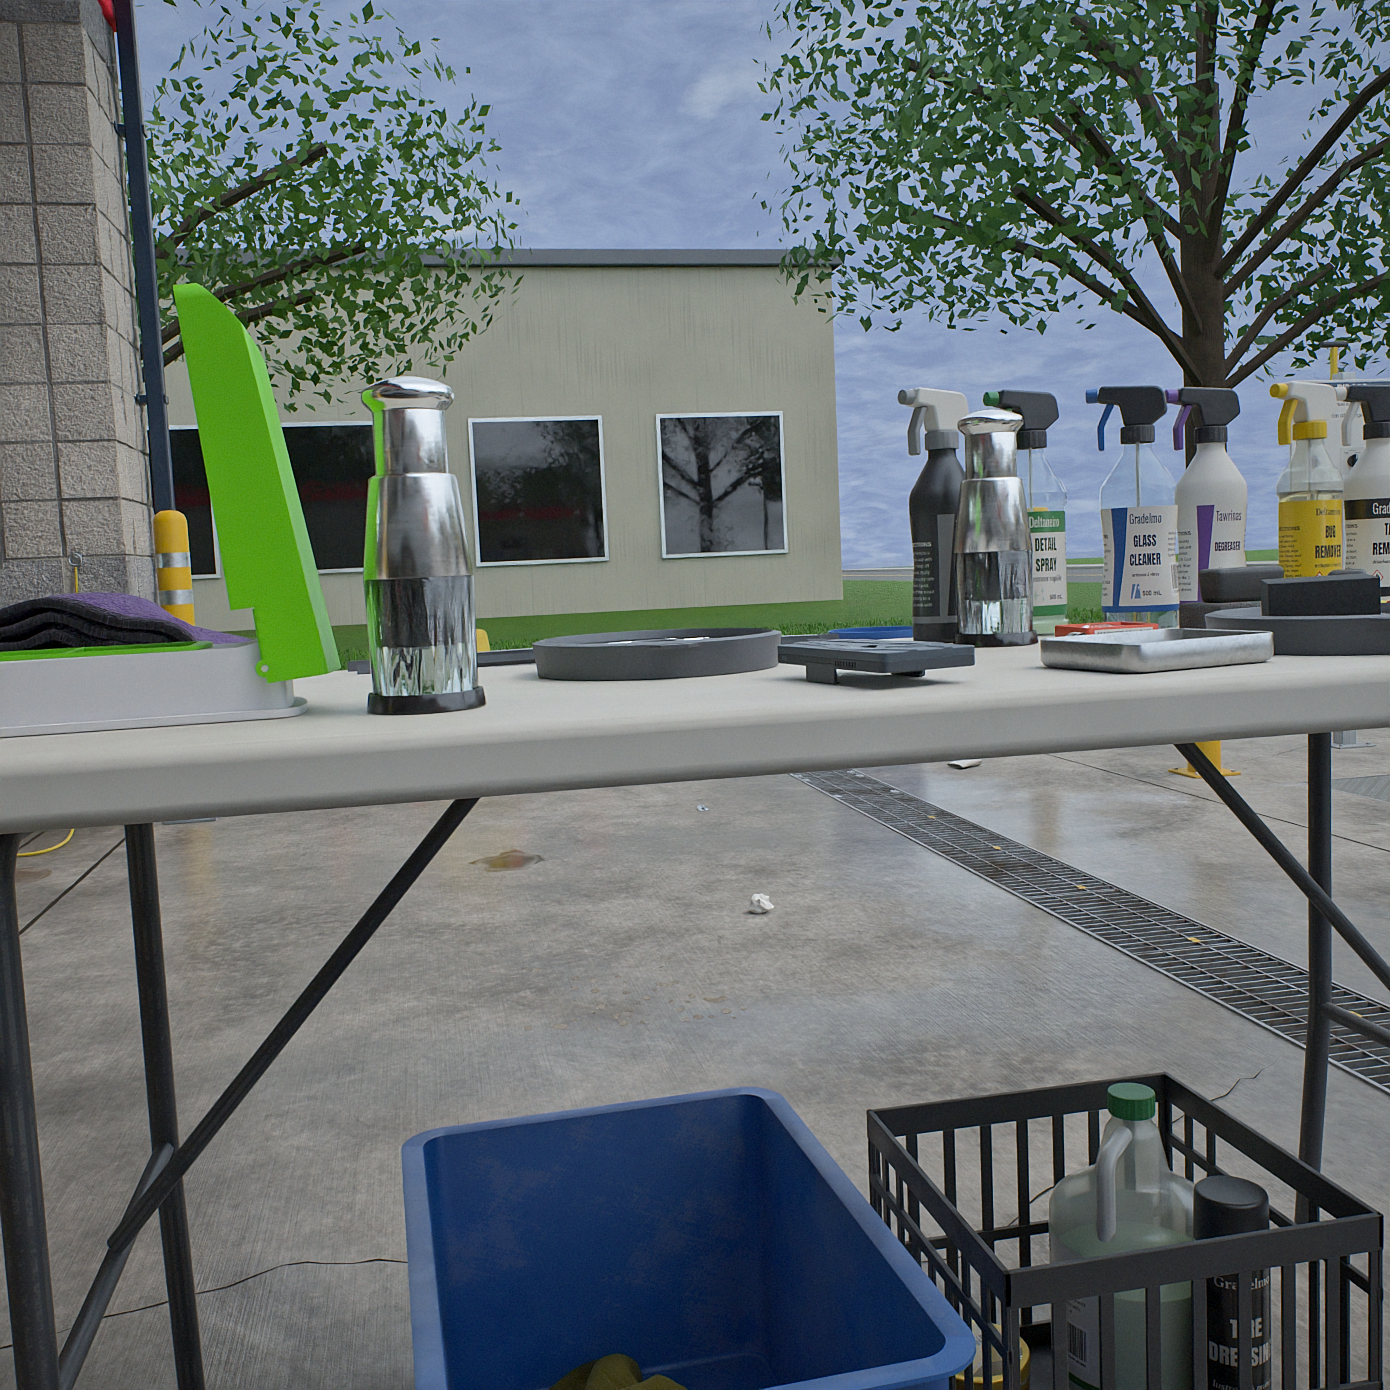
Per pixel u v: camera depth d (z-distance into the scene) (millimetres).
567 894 3513
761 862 3792
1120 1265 1065
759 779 5243
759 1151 1416
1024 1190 1405
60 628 1073
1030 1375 1371
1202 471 1449
